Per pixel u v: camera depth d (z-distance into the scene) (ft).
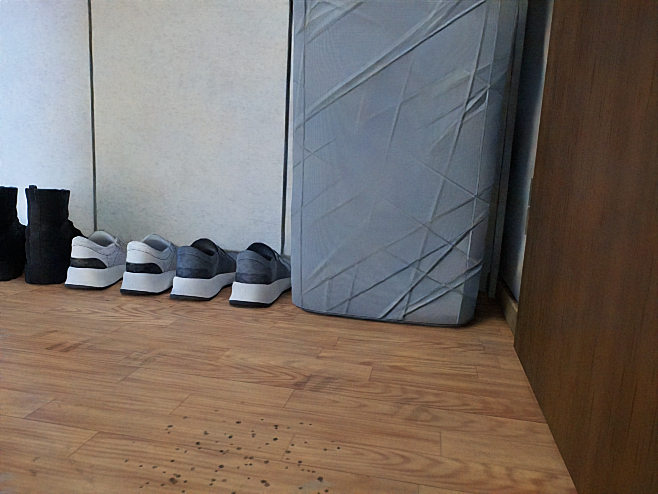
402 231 3.023
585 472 1.491
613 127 1.500
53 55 4.345
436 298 3.067
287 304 3.483
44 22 4.314
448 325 3.135
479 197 2.945
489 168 2.932
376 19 2.849
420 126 2.897
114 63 4.247
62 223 3.700
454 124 2.866
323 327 3.043
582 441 1.540
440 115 2.868
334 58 2.934
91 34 4.284
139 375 2.270
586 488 1.472
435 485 1.595
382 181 2.995
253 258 3.323
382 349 2.733
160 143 4.278
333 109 2.985
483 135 2.868
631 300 1.266
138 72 4.218
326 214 3.102
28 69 4.413
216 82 4.100
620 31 1.509
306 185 3.128
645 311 1.182
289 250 4.202
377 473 1.642
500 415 2.068
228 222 4.269
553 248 2.090
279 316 3.211
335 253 3.133
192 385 2.198
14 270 3.773
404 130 2.920
